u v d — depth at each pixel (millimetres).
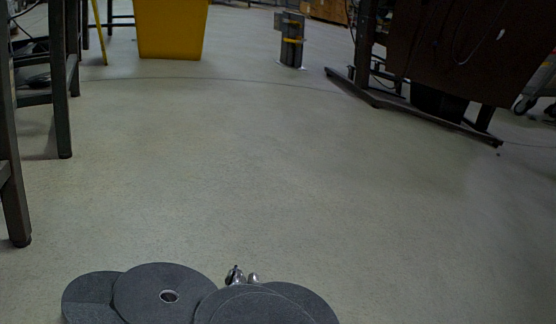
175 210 788
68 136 908
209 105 1228
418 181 961
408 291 646
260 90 1398
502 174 1190
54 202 812
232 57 1849
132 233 737
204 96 1298
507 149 1497
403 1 1062
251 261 687
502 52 1175
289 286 596
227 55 1882
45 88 1409
